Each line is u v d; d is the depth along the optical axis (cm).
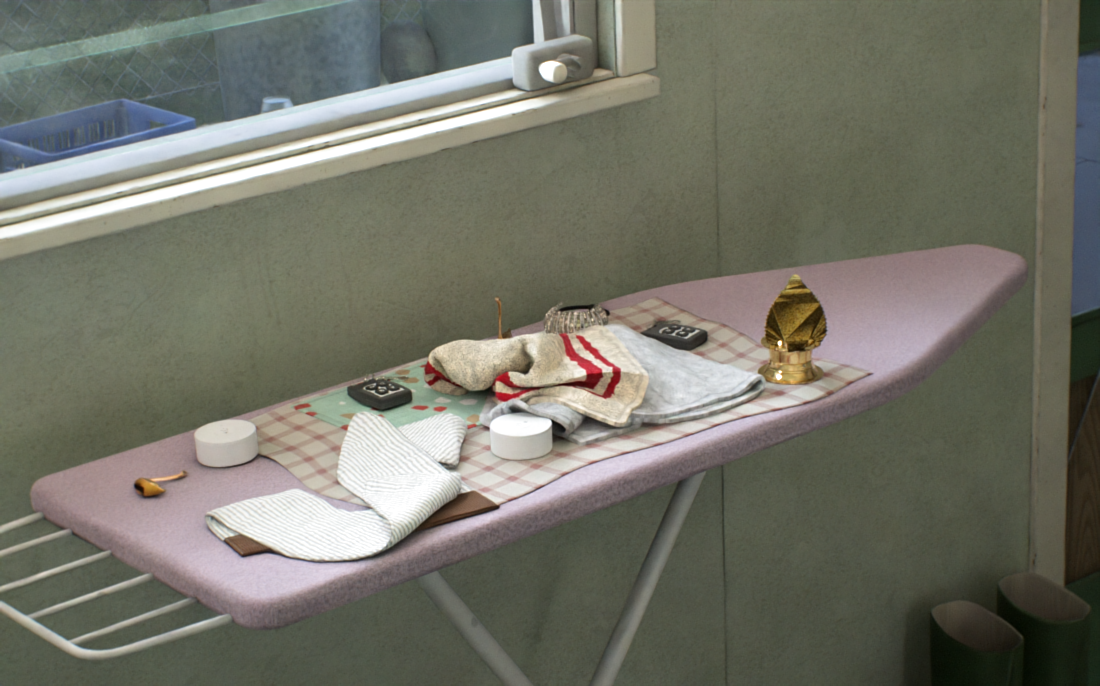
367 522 241.6
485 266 290.6
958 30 327.5
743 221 312.8
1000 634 341.3
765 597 330.1
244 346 273.7
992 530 353.9
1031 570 359.7
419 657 298.0
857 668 343.8
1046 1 334.4
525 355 264.4
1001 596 345.9
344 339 281.3
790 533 330.1
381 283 282.5
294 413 267.7
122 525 244.0
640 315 290.1
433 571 238.9
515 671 268.8
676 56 300.4
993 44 331.9
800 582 333.3
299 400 271.0
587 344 271.5
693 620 323.3
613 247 301.3
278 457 256.9
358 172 277.3
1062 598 348.6
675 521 287.0
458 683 302.4
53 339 259.8
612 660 286.1
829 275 300.7
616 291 303.2
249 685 284.3
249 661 283.6
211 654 280.3
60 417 262.3
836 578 337.3
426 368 268.4
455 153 284.5
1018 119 338.0
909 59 323.4
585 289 300.2
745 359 277.0
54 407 261.6
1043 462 355.1
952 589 351.7
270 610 228.5
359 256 279.9
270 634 284.4
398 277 283.7
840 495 334.1
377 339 283.9
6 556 262.3
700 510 319.6
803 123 315.0
